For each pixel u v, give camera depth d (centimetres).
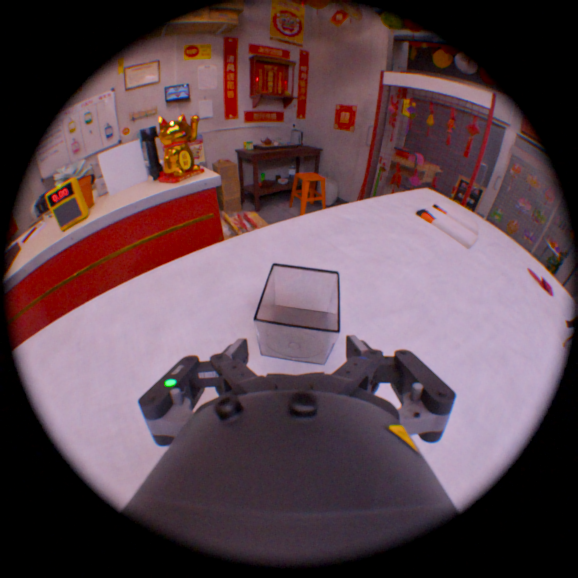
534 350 19.4
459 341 23.3
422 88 78.1
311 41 141.9
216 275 31.7
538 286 34.2
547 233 205.2
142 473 10.6
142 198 36.5
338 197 260.3
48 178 80.6
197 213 49.4
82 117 76.5
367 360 9.4
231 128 188.5
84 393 14.7
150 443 13.3
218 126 178.2
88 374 16.7
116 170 39.6
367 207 55.0
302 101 208.9
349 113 179.8
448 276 34.2
